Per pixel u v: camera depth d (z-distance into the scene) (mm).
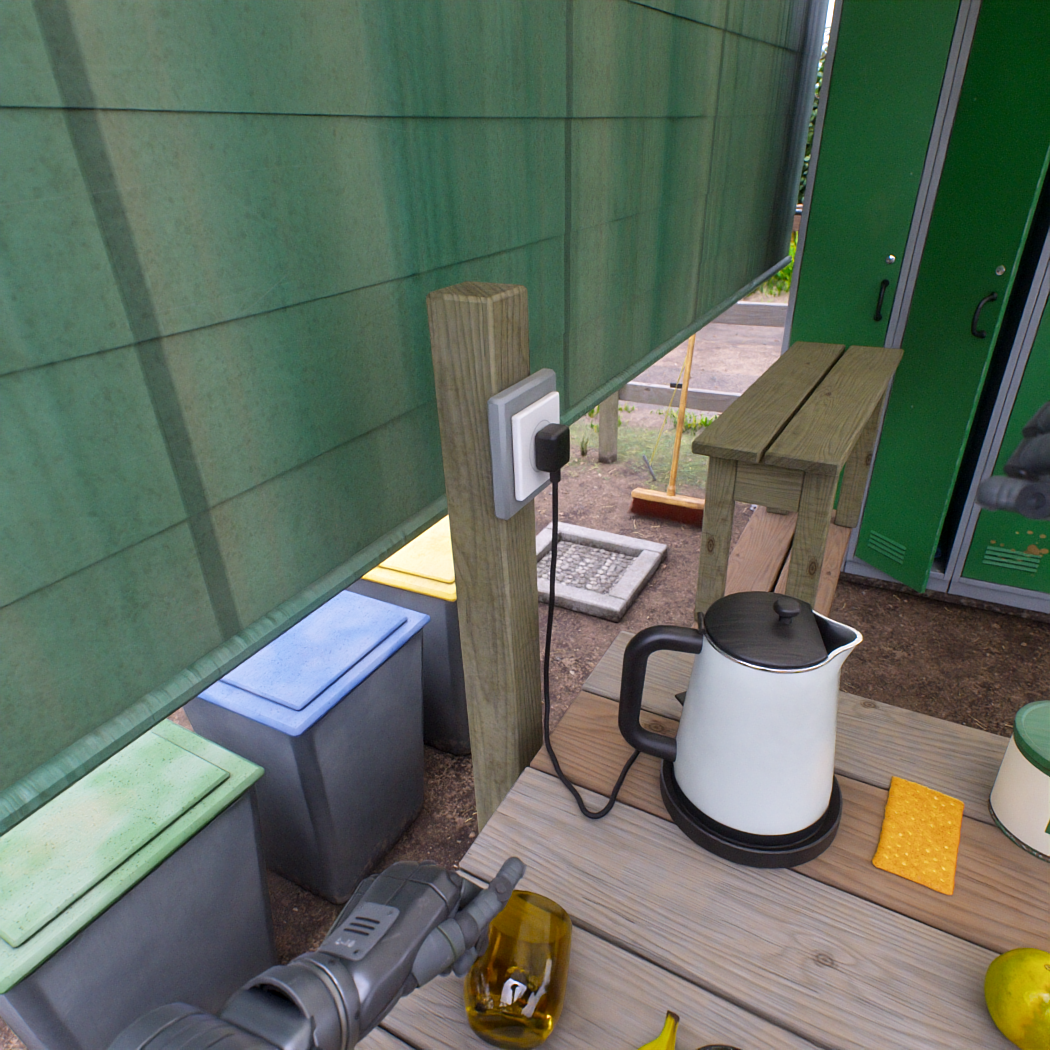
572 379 1194
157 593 585
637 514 2964
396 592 1619
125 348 522
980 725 1915
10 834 1030
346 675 1317
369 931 452
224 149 558
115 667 568
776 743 659
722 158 1642
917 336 2054
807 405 1453
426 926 462
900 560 2271
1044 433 355
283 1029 383
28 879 967
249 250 593
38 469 487
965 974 622
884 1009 598
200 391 581
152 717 591
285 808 1379
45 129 453
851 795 781
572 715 893
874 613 2355
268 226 604
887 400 2184
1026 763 700
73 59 457
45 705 527
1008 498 342
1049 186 2119
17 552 487
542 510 3067
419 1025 593
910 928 656
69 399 496
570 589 2424
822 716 663
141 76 494
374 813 1501
